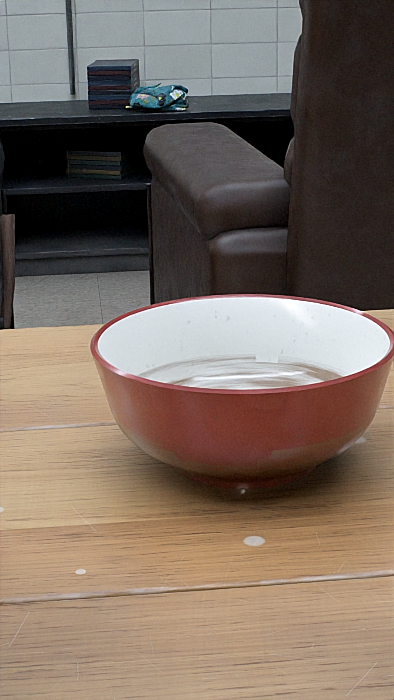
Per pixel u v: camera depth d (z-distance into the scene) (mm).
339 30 1698
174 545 538
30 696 433
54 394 717
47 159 4030
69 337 818
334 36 1703
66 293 3635
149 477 606
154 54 3978
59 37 3928
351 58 1719
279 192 1965
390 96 1762
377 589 498
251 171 2040
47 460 628
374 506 570
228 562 522
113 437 654
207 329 673
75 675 445
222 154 2200
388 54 1726
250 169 2057
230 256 1940
